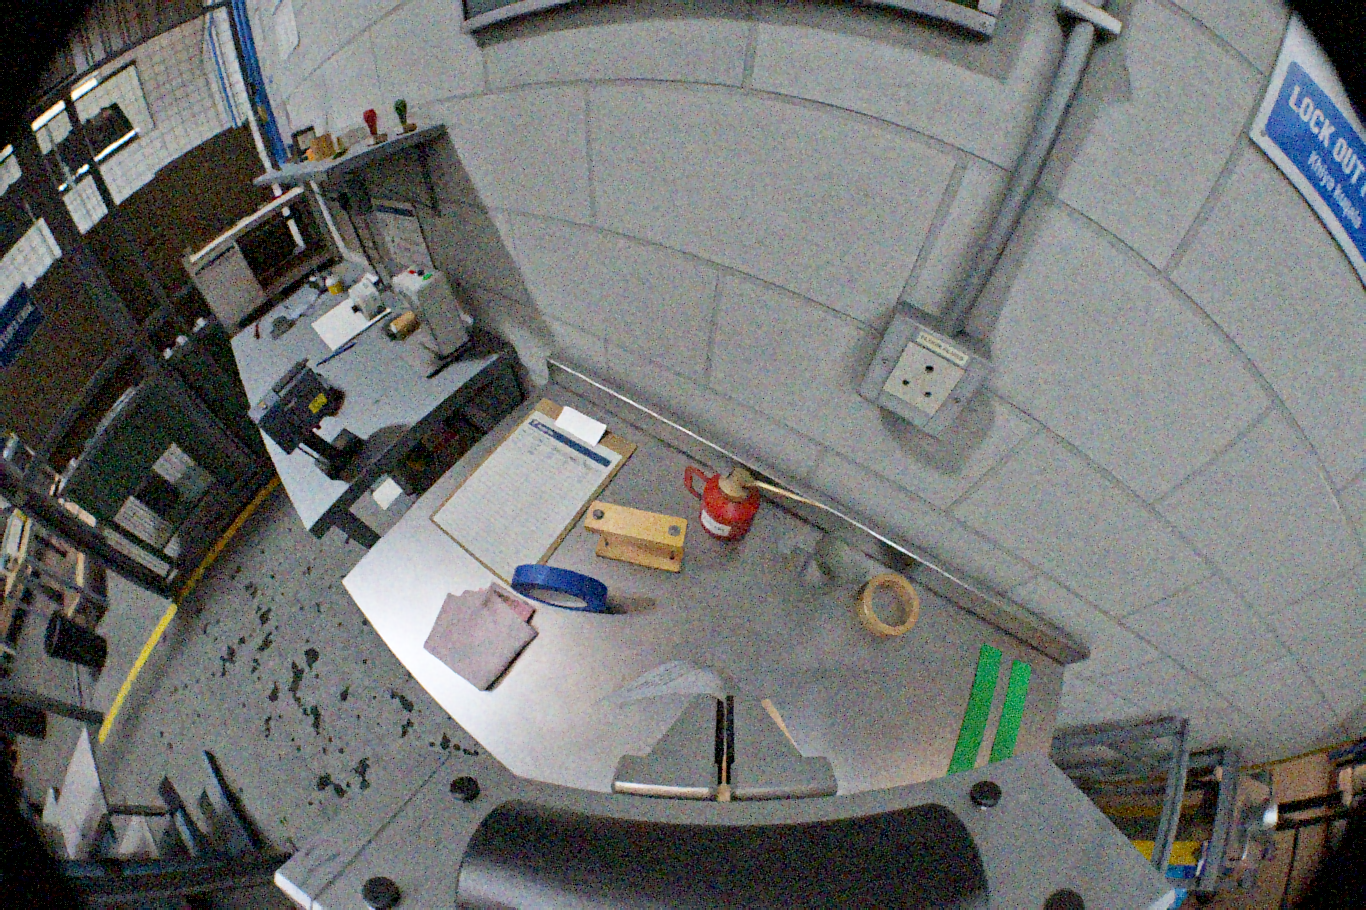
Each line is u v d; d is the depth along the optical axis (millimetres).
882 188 270
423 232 705
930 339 304
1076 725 619
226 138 559
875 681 478
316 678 995
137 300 542
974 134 192
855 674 484
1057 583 425
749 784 64
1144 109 90
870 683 476
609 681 466
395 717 993
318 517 547
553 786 58
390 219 735
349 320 883
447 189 558
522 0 233
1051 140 149
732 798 63
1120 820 474
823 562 585
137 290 526
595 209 450
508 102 368
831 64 209
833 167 279
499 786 55
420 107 427
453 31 294
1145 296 177
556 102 346
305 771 769
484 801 51
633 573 558
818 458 561
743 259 402
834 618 533
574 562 560
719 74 257
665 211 405
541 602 503
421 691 1068
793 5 180
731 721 95
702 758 77
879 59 187
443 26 289
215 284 722
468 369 783
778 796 61
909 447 451
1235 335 123
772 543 600
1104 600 379
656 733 431
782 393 514
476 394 1074
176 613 910
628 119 332
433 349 779
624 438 699
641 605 532
